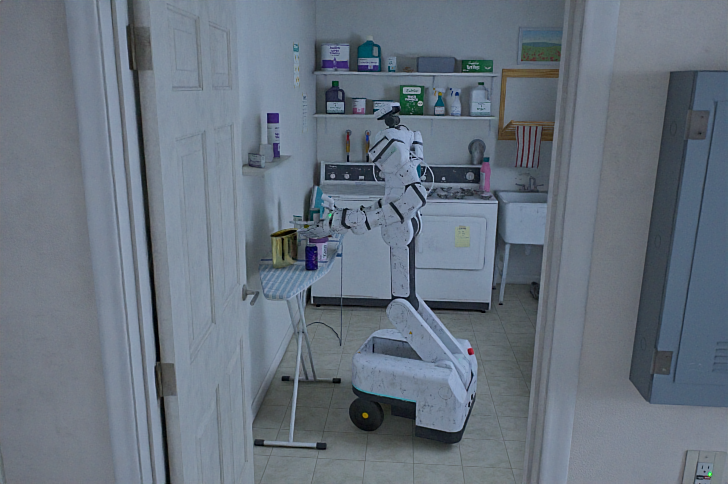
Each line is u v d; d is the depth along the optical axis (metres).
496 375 3.673
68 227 1.246
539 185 5.085
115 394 1.323
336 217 2.628
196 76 1.633
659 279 1.107
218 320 1.889
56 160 1.212
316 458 2.836
